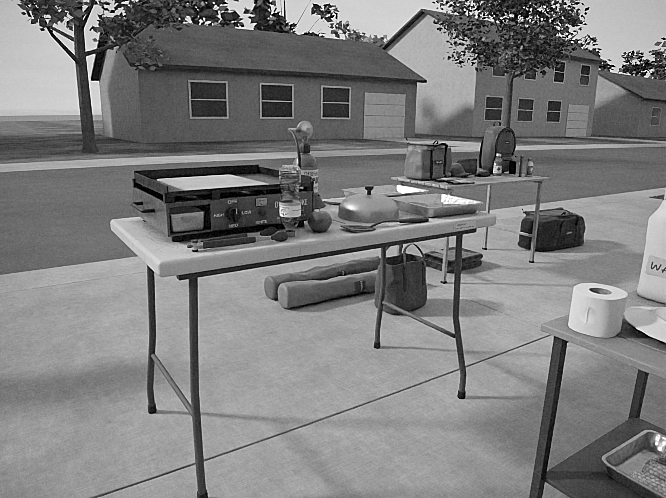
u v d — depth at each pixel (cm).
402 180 354.7
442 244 447.8
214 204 141.5
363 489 151.6
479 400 200.8
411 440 175.5
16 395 197.7
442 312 292.0
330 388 209.1
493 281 348.3
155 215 144.6
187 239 143.1
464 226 176.9
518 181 358.8
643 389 149.1
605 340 109.1
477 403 198.7
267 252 136.3
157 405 194.2
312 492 150.1
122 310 288.1
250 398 200.7
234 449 169.8
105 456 163.7
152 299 174.5
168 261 122.4
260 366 226.6
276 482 154.1
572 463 131.0
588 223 548.2
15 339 247.6
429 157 343.8
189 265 125.1
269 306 298.0
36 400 194.8
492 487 152.4
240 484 152.9
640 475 120.0
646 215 601.8
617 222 556.4
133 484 152.0
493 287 335.9
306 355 237.8
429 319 281.8
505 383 213.9
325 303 304.0
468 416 189.9
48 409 189.1
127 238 147.9
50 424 179.8
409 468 161.1
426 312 291.8
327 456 166.6
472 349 245.6
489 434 178.9
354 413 191.5
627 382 214.2
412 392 206.6
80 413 187.3
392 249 428.8
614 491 120.4
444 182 339.6
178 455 165.5
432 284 340.7
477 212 189.5
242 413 190.3
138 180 160.1
